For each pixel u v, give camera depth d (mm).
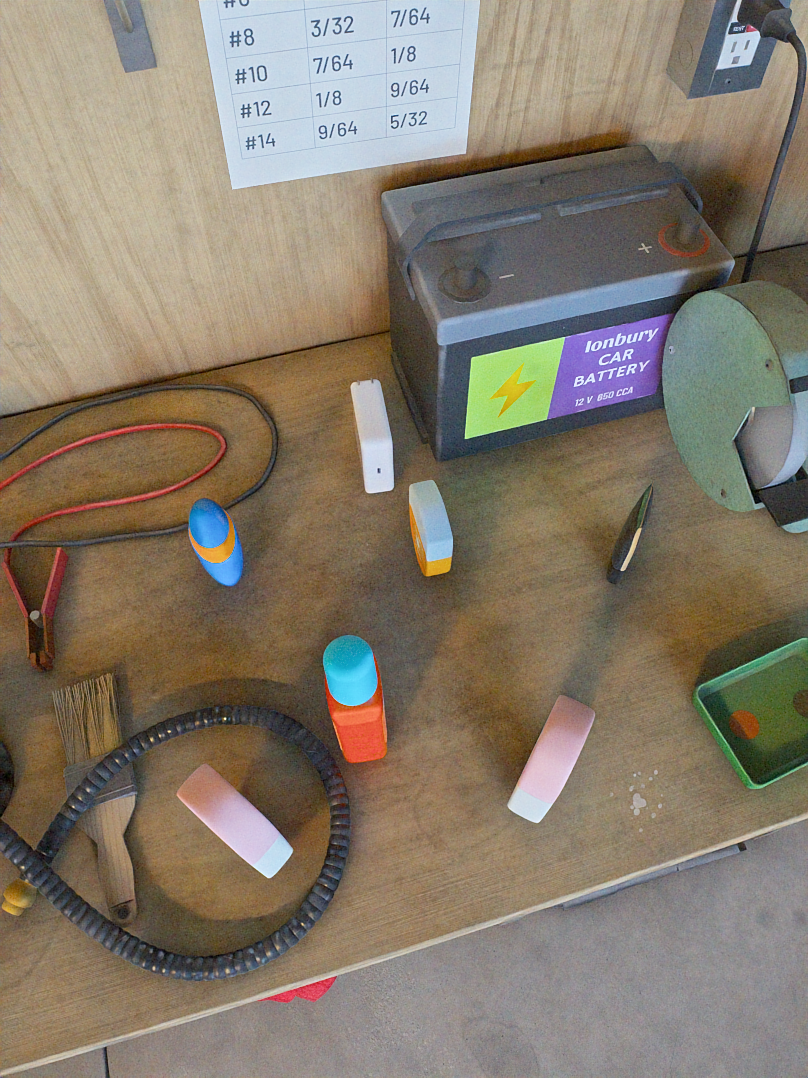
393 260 720
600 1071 1247
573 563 711
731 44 637
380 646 671
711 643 669
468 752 624
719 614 683
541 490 752
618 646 669
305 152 663
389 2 579
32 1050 520
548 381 705
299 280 777
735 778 610
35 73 550
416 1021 1288
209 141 631
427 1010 1297
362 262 780
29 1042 522
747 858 1413
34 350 755
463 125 683
